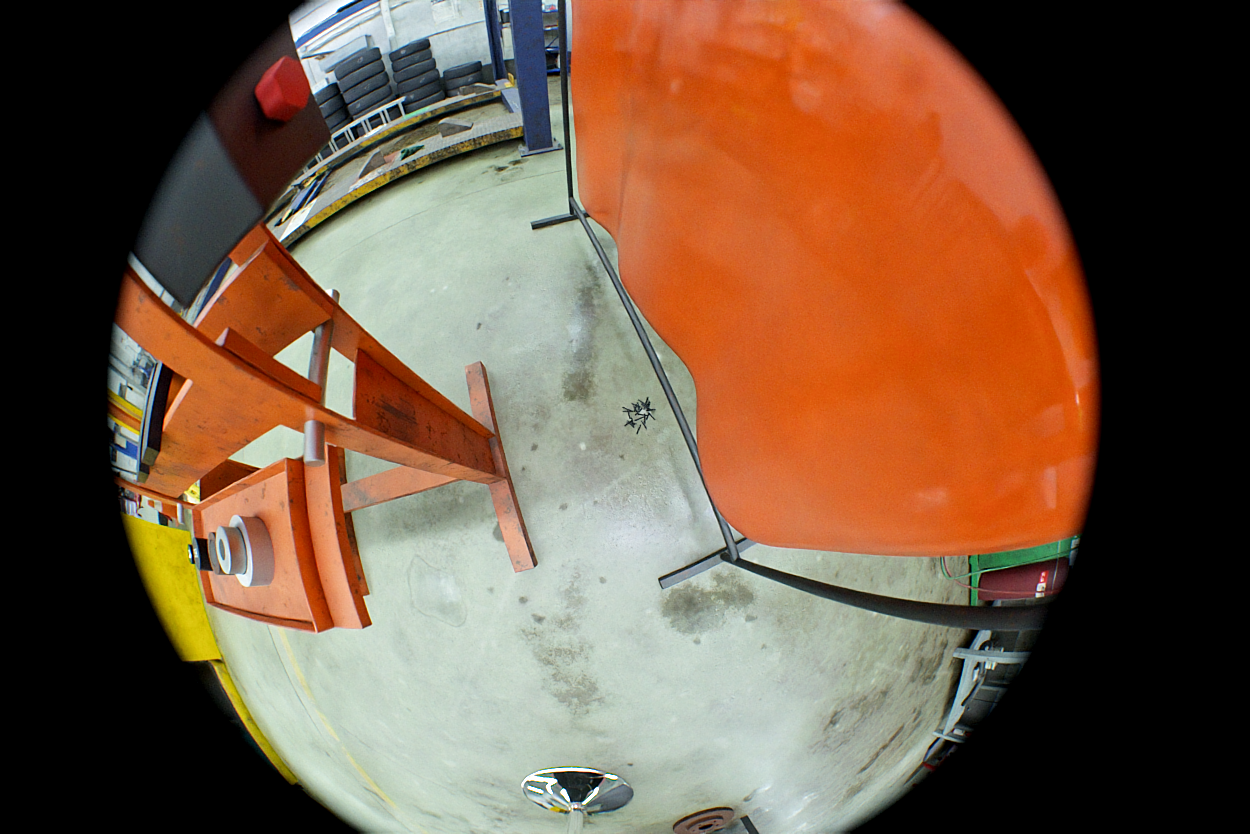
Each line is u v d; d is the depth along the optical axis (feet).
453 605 2.236
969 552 0.329
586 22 0.963
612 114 1.679
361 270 3.756
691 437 2.468
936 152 0.198
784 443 1.079
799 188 0.743
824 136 0.522
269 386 0.422
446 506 2.591
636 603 2.336
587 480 2.741
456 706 1.760
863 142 0.410
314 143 0.240
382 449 1.019
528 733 1.703
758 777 1.217
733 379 1.558
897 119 0.251
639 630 2.235
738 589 2.366
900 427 0.539
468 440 2.135
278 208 5.933
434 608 2.201
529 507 2.633
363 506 2.171
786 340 1.037
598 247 3.233
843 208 0.612
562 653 2.128
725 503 1.808
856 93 0.310
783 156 0.720
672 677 2.032
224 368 0.281
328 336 0.764
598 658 2.119
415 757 1.242
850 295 0.678
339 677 1.580
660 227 1.648
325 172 6.392
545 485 2.712
